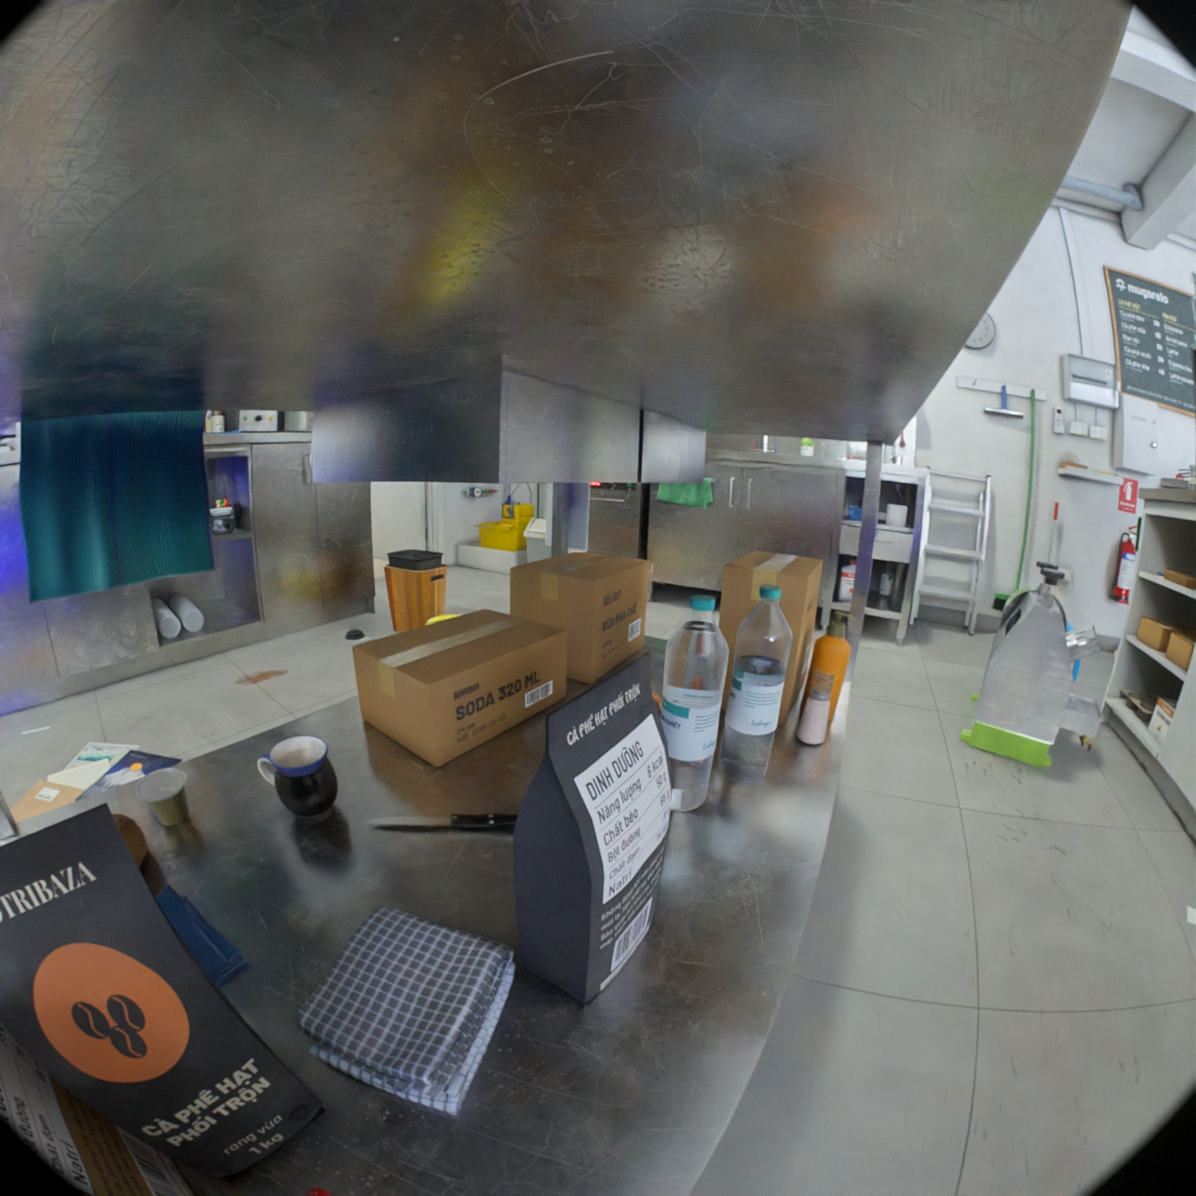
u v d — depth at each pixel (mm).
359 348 402
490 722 838
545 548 3111
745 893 491
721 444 2923
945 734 1221
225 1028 145
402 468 662
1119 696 1044
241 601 1916
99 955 103
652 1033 314
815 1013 468
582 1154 191
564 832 311
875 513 1014
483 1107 230
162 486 605
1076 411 1684
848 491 2573
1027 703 1002
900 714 1379
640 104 102
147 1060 90
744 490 2320
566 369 540
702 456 1187
